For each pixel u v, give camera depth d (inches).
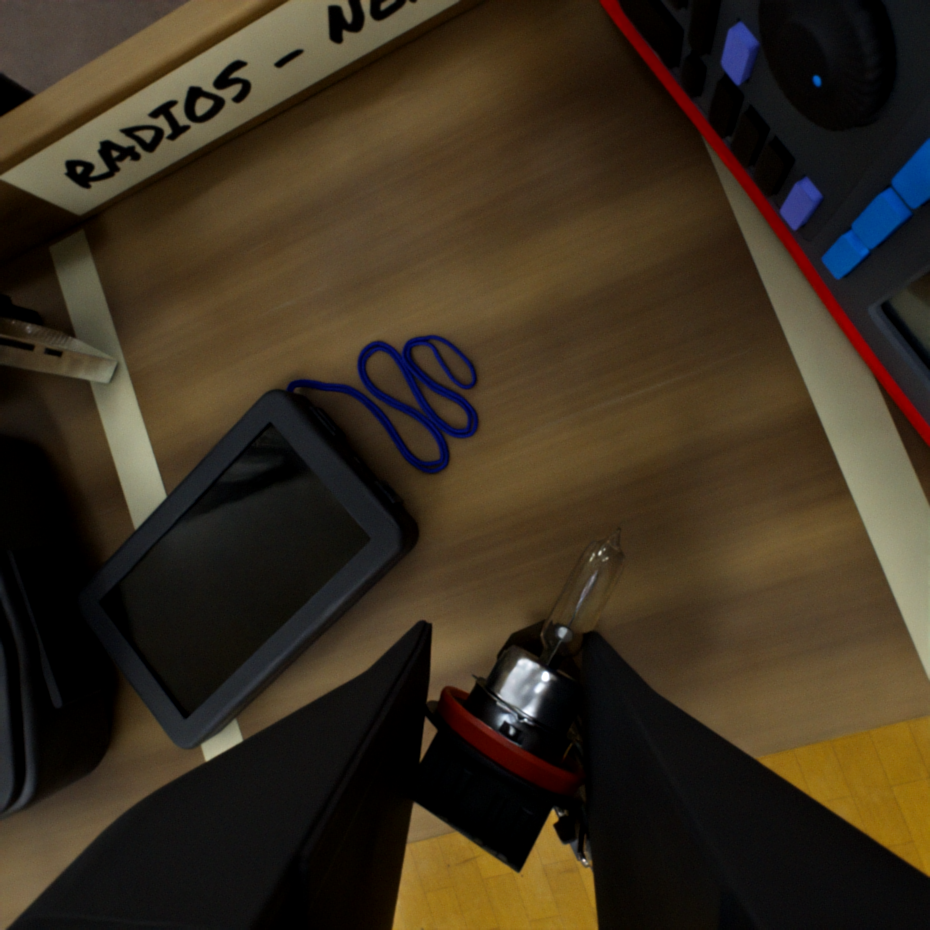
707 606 7.96
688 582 8.01
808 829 2.53
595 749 4.18
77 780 9.37
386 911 3.67
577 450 8.36
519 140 8.58
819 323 7.69
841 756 41.50
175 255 9.82
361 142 9.12
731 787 2.80
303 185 9.32
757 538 7.83
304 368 9.29
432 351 8.83
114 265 10.08
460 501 8.72
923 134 4.59
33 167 8.73
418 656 4.25
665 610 8.07
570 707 4.35
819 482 7.68
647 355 8.16
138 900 2.00
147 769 9.82
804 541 7.71
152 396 9.88
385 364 8.99
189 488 8.93
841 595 7.61
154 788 9.79
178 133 9.04
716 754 3.08
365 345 9.07
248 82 8.60
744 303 7.90
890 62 4.47
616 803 3.60
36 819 10.30
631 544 8.18
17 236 9.97
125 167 9.33
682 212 8.08
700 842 2.44
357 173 9.13
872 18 4.30
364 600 9.02
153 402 9.88
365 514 8.31
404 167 8.96
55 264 10.33
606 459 8.27
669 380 8.10
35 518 9.50
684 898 2.52
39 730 8.58
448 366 8.78
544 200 8.50
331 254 9.21
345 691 3.59
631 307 8.22
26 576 8.87
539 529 8.46
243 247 9.54
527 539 8.49
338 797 2.62
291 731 3.11
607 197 8.30
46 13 18.27
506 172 8.62
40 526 9.52
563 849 45.59
